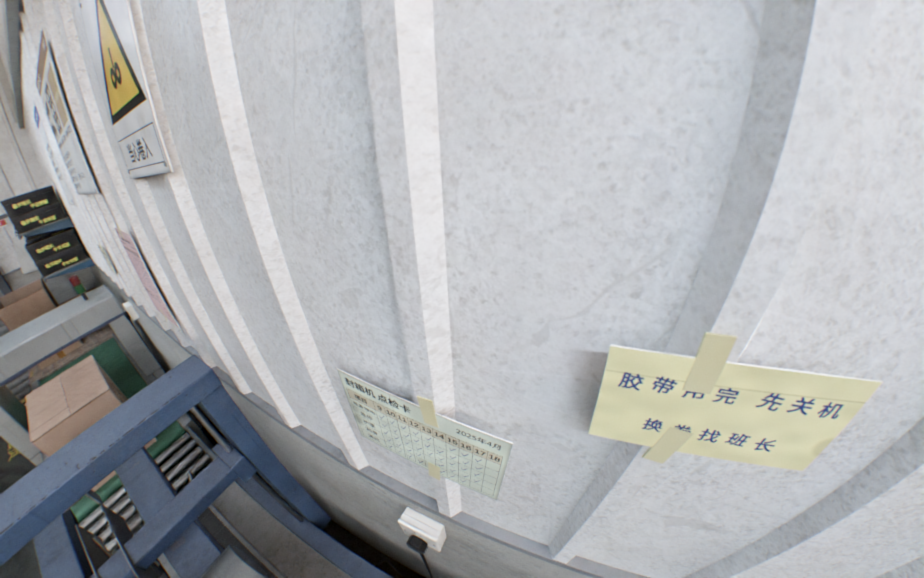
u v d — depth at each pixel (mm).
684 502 225
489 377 250
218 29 185
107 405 896
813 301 116
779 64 79
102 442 356
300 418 581
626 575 340
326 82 180
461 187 178
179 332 802
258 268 305
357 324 298
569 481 280
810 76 71
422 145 165
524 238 177
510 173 161
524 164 156
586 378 207
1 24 752
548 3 112
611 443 228
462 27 132
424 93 152
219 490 567
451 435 290
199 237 371
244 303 417
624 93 118
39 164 1698
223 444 601
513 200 168
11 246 1605
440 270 211
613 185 141
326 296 299
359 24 151
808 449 130
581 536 300
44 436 676
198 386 504
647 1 95
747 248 110
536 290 190
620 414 184
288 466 969
